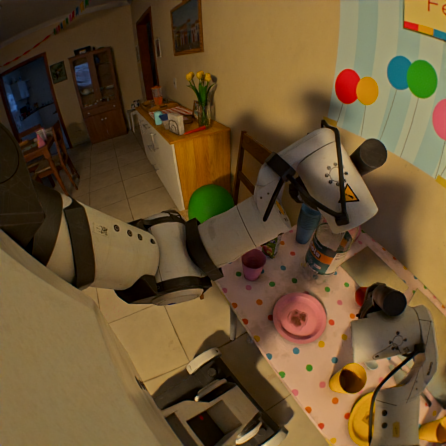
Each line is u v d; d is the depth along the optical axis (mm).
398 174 551
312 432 691
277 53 776
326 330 481
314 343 460
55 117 5598
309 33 590
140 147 3280
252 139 1021
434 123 373
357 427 277
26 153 1681
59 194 165
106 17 2452
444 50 226
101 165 2892
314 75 680
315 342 461
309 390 374
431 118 376
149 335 1151
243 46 932
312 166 223
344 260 645
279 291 581
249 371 991
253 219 254
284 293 575
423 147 437
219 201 1021
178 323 1215
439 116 349
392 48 370
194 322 1220
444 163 389
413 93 392
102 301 1310
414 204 528
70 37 2359
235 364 1024
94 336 52
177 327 1195
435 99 337
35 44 2029
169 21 1524
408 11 234
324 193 223
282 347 461
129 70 3391
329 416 317
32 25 1644
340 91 619
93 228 187
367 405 313
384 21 331
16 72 3860
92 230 185
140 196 2222
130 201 2162
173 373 986
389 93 464
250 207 259
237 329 1181
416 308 201
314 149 216
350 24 435
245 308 548
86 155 3274
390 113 493
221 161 1525
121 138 3736
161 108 1887
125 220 1938
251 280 607
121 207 2092
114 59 3102
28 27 1624
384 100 491
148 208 2060
